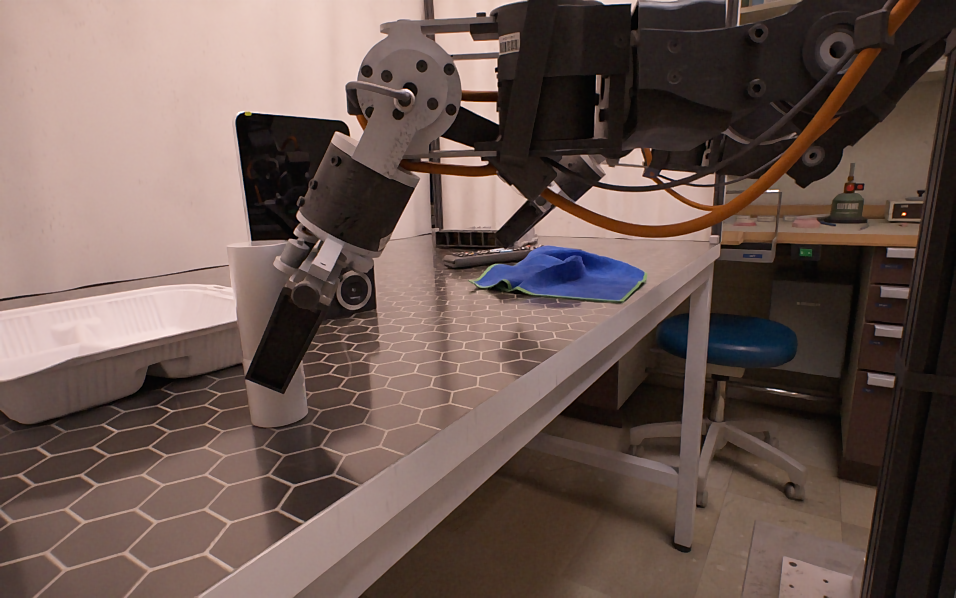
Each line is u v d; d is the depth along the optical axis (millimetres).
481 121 304
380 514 287
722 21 255
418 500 332
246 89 1082
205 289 583
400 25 269
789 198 2057
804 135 247
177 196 992
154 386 417
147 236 951
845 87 239
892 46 234
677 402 2299
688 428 1302
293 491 267
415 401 373
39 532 240
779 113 272
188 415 361
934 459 467
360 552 291
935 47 528
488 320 587
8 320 482
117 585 206
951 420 455
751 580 654
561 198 316
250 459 300
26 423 348
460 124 303
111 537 235
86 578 210
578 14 261
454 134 305
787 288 1862
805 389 2158
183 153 997
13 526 245
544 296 697
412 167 327
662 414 2187
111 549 227
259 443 318
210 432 335
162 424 348
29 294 822
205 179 1039
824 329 1827
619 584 1277
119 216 915
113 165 900
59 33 820
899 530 501
